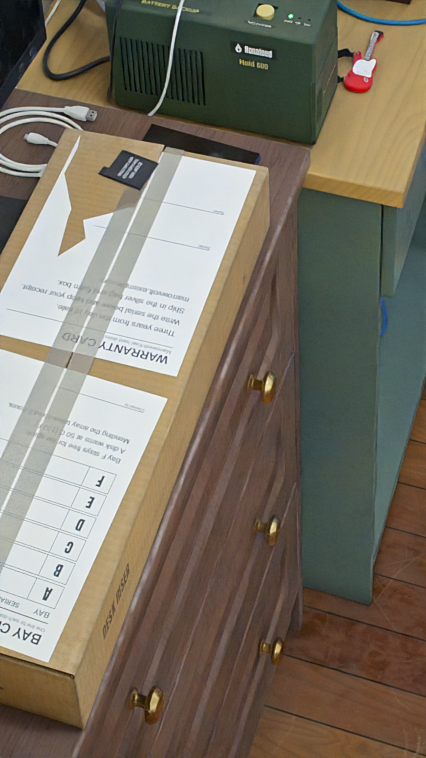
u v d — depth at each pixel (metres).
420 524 2.489
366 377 2.086
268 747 2.254
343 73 2.001
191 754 1.817
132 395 1.488
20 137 1.859
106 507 1.405
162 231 1.630
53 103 1.897
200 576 1.714
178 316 1.551
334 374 2.104
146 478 1.424
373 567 2.442
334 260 1.974
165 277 1.587
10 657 1.314
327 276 1.995
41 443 1.456
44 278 1.595
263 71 1.862
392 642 2.353
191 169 1.689
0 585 1.357
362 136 1.921
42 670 1.307
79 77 2.026
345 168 1.885
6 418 1.478
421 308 2.677
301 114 1.882
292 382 2.013
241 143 1.830
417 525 2.488
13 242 1.632
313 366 2.108
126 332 1.541
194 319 1.547
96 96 2.000
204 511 1.687
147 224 1.638
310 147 1.913
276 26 1.832
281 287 1.859
